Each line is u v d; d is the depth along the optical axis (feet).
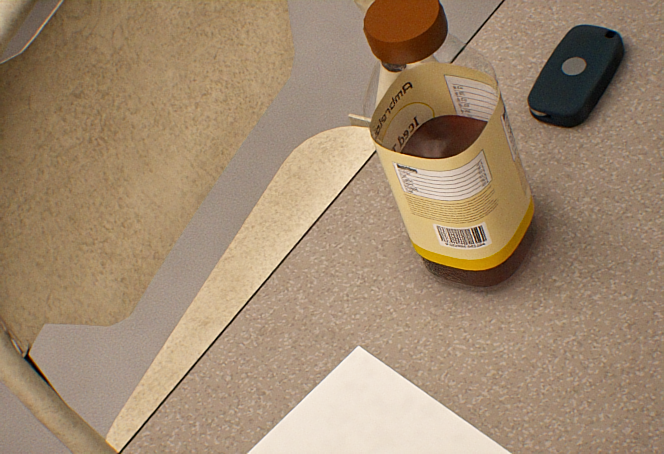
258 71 5.003
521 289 3.809
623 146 3.962
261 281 5.290
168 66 4.868
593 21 4.199
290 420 3.760
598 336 3.692
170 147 4.850
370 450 3.668
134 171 4.783
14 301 4.487
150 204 4.789
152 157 4.818
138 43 4.813
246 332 3.926
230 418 3.804
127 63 4.792
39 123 4.608
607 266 3.787
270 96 5.024
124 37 4.784
